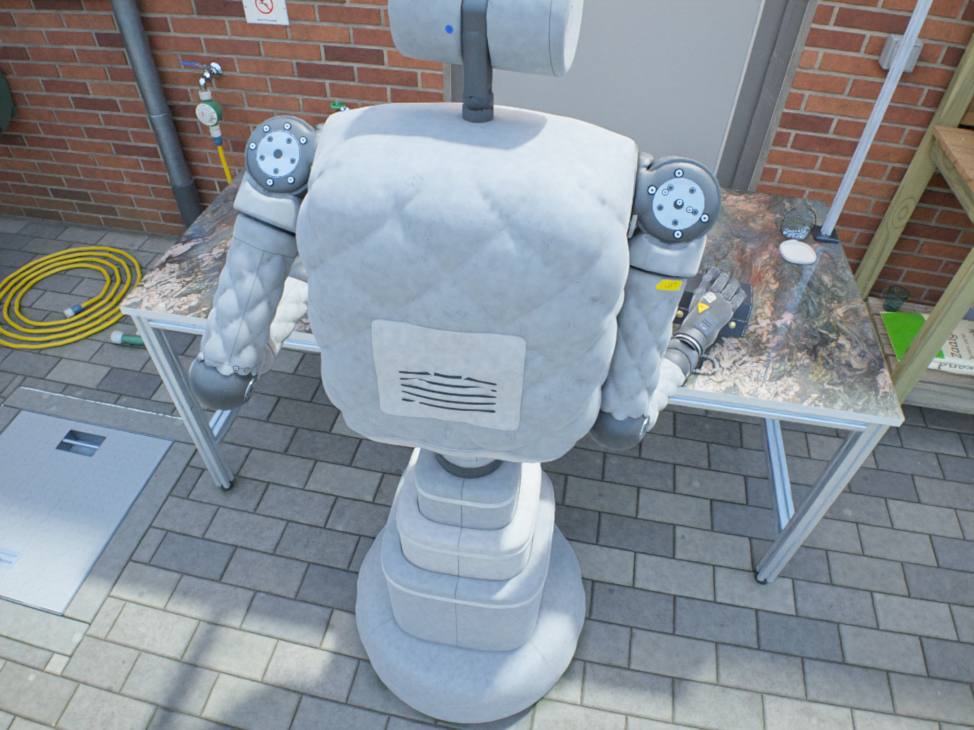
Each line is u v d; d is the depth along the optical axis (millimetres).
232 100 2249
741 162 2156
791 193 2084
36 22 2164
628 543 1788
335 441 2022
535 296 690
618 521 1838
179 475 1918
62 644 1544
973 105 1733
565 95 2155
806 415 1237
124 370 2220
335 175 682
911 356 1755
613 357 857
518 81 2153
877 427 1223
